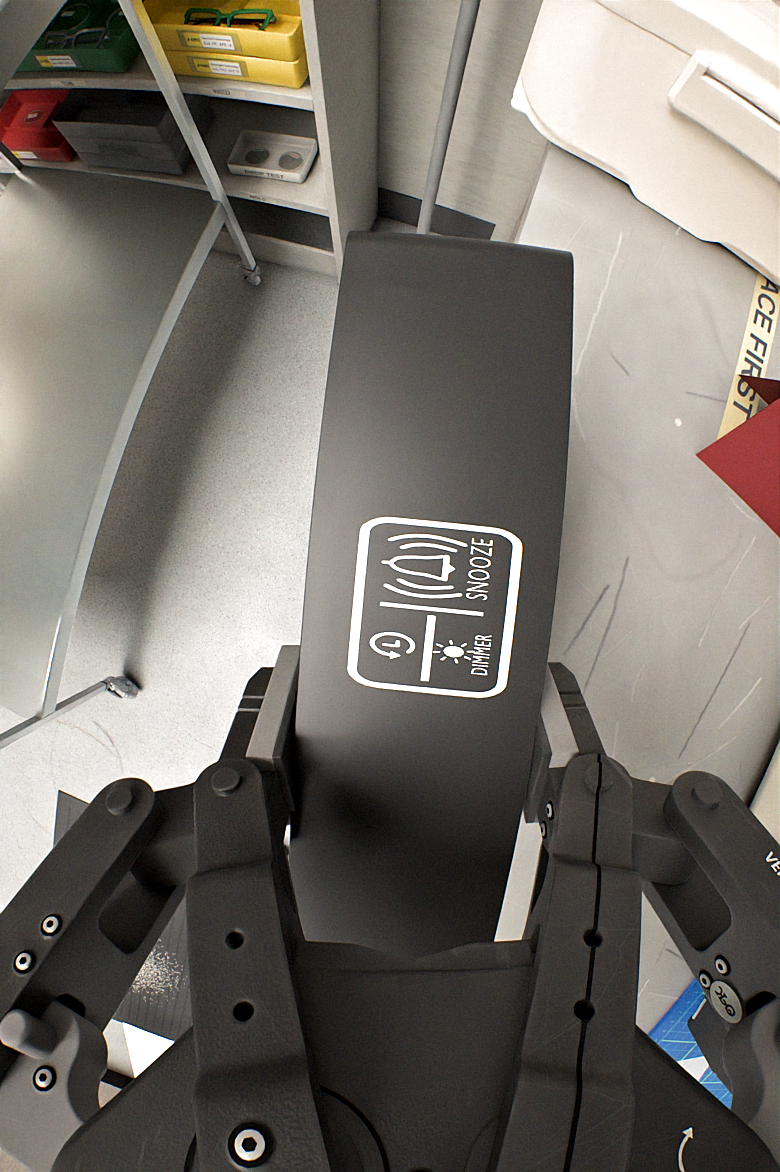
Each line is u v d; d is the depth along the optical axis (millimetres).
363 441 88
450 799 92
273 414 1070
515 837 92
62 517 741
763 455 190
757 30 93
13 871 1184
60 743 1142
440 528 88
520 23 440
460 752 91
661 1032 254
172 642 1121
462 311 85
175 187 680
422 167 818
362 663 91
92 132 600
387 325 86
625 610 222
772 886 55
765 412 174
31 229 674
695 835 65
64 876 61
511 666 89
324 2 346
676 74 122
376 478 88
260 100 496
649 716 228
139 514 1085
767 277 201
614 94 144
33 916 55
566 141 182
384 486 88
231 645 1125
